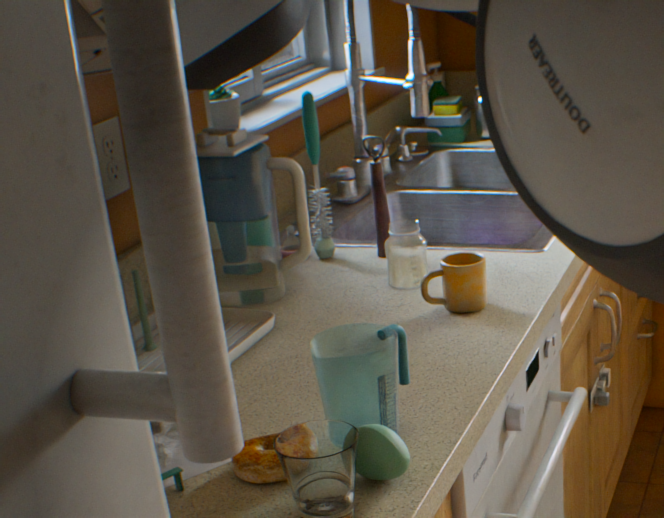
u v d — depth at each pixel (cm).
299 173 165.8
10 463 36.1
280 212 216.4
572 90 20.6
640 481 304.0
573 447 220.8
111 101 161.3
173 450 130.0
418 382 144.7
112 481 42.1
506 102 22.6
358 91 222.8
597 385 238.8
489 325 161.5
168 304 36.0
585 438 233.4
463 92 309.1
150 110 33.0
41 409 37.5
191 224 35.1
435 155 260.4
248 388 145.1
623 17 19.5
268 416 137.4
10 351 35.6
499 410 154.9
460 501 141.3
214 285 36.7
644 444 323.0
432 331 160.3
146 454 44.4
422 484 121.0
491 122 24.2
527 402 171.3
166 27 32.3
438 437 130.7
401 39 278.1
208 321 36.7
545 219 24.0
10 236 35.1
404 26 279.3
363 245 197.1
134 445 43.5
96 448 40.9
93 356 40.3
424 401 139.6
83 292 39.3
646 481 303.9
